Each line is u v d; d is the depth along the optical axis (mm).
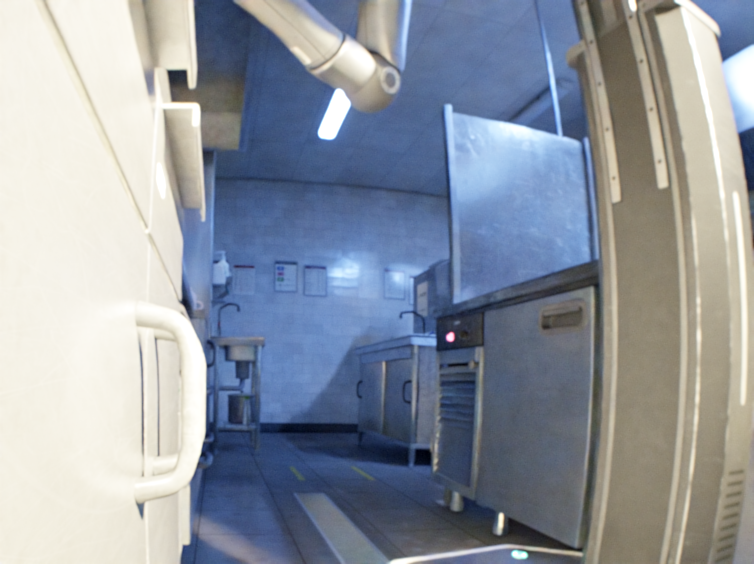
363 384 3795
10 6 96
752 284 334
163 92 403
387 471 2710
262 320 4750
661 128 346
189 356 337
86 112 179
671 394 374
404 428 2978
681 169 336
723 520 344
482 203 1836
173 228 574
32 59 117
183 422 343
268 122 3485
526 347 1234
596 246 1859
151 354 422
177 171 553
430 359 2786
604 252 442
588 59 409
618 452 437
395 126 3415
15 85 110
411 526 1624
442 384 1796
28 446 143
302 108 3251
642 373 407
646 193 379
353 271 4766
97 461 233
